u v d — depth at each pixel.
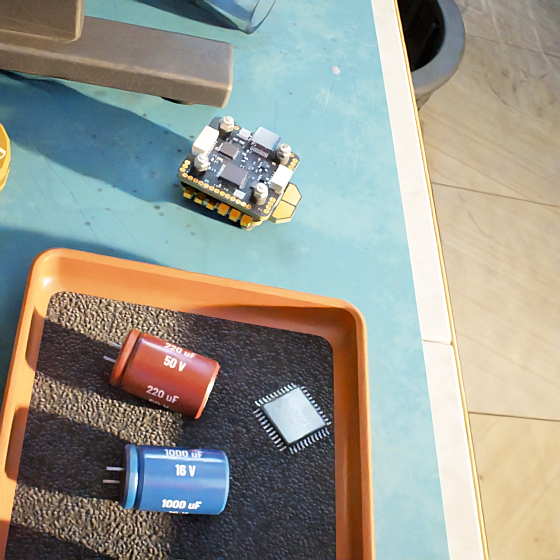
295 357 0.279
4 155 0.286
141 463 0.229
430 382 0.295
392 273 0.314
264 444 0.259
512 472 1.238
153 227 0.297
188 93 0.322
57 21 0.304
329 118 0.349
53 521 0.230
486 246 1.467
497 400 1.300
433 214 0.340
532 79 1.763
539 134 1.670
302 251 0.309
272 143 0.309
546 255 1.494
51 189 0.295
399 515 0.263
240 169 0.301
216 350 0.273
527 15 1.892
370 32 0.387
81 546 0.228
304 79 0.358
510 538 1.178
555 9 1.940
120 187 0.303
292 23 0.376
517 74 1.758
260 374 0.272
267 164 0.306
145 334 0.252
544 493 1.232
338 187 0.330
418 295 0.314
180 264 0.292
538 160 1.627
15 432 0.239
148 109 0.326
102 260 0.265
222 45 0.332
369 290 0.307
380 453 0.273
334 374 0.279
